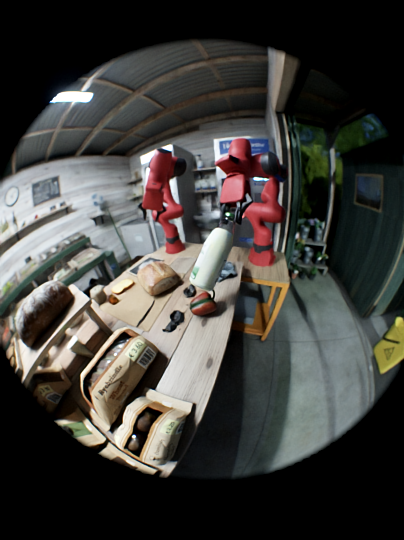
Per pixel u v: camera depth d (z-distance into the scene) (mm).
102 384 134
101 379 142
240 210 372
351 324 787
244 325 1042
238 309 1094
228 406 539
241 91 610
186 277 643
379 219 552
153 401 171
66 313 199
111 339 246
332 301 1170
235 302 474
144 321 415
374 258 698
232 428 366
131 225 2160
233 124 1313
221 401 582
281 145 826
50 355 167
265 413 427
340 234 1488
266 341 992
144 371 238
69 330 316
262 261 786
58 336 142
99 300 468
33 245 695
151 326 397
